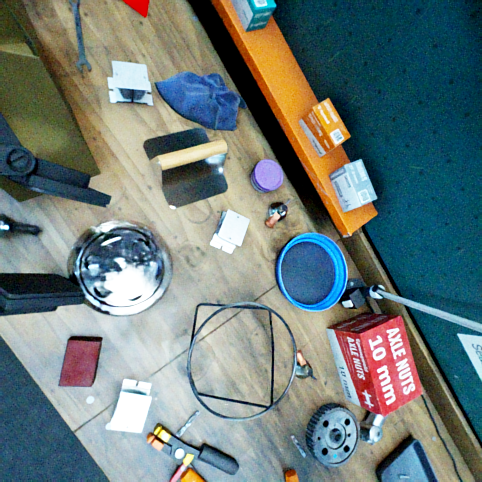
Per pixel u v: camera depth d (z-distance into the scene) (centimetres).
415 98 47.5
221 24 71.6
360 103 55.2
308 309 71.7
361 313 79.2
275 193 73.4
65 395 55.0
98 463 55.9
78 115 59.5
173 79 62.4
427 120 47.8
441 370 79.8
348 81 54.7
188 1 69.5
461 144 45.8
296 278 73.0
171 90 63.1
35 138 41.7
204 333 64.7
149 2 66.3
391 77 48.6
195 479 59.7
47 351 54.6
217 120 67.2
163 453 60.0
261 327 69.4
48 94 34.7
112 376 57.9
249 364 67.7
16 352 53.0
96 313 57.8
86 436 55.6
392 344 67.0
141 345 60.2
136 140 63.0
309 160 58.8
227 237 62.9
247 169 71.3
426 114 47.4
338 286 75.8
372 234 70.0
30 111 37.5
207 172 67.6
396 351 67.2
